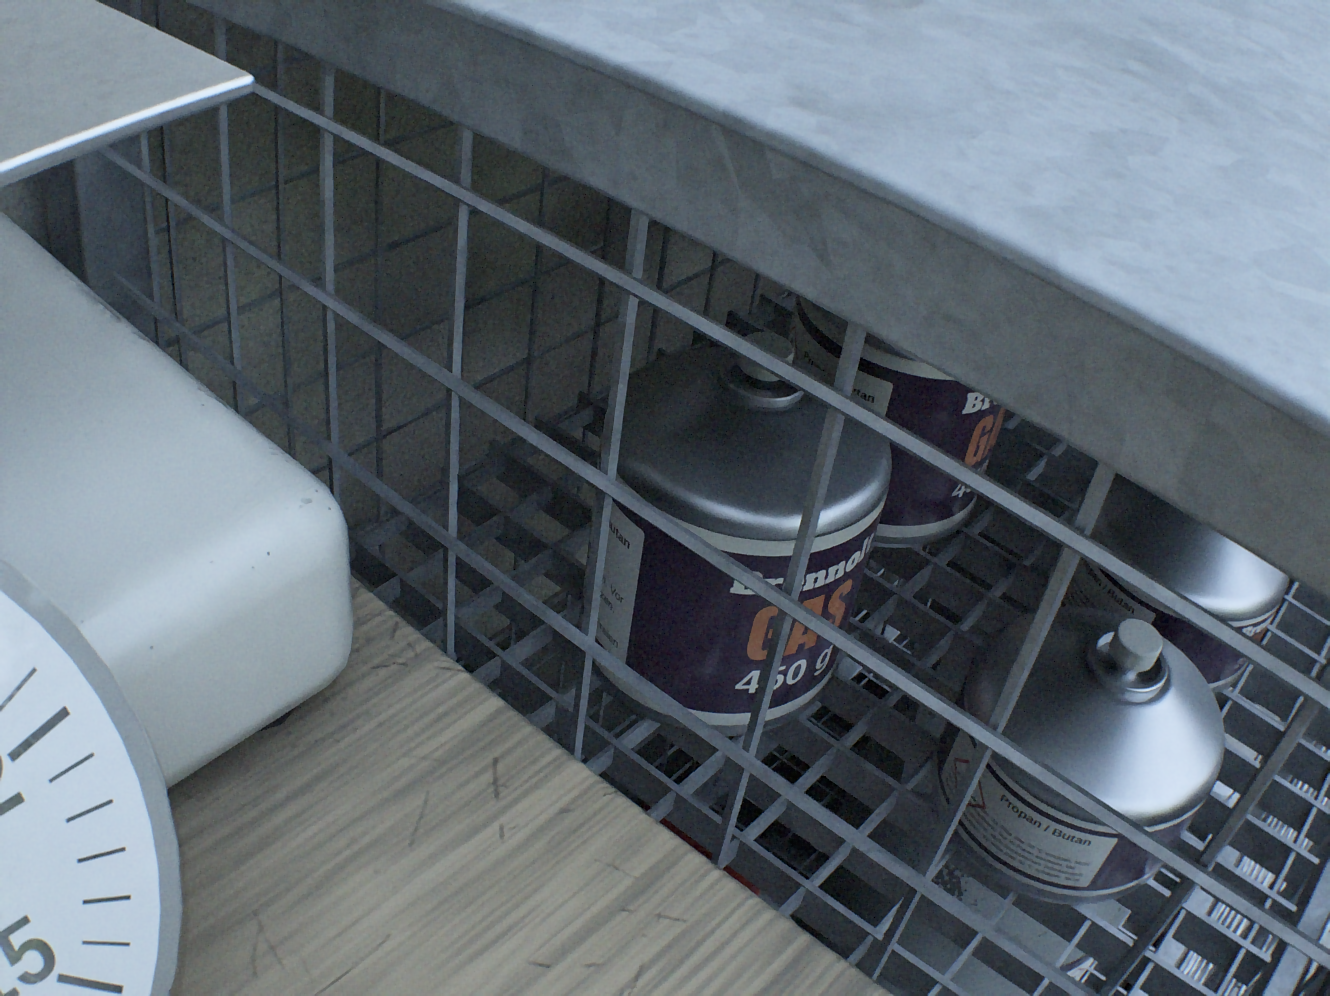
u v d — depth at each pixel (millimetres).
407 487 711
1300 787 1129
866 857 482
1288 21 303
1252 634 535
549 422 660
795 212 202
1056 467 691
